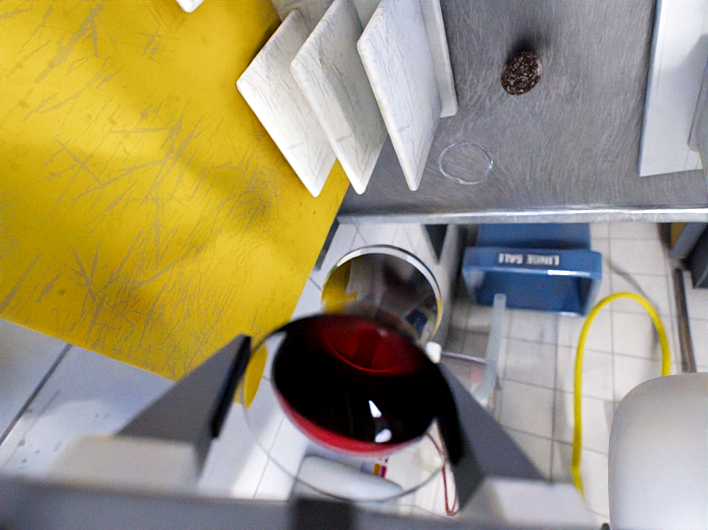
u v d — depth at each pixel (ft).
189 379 0.269
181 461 0.203
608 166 1.078
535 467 0.256
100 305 0.615
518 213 1.347
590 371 3.482
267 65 0.837
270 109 0.856
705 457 0.467
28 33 0.508
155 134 0.681
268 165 0.958
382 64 0.666
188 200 0.753
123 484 0.187
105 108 0.602
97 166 0.598
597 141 1.021
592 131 1.000
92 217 0.596
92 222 0.596
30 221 0.524
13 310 0.514
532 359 3.761
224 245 0.844
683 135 0.888
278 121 0.883
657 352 3.342
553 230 3.489
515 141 1.108
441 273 3.859
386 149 1.311
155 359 0.710
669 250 3.797
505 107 1.022
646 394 0.577
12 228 0.507
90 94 0.581
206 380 0.271
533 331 3.915
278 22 0.956
